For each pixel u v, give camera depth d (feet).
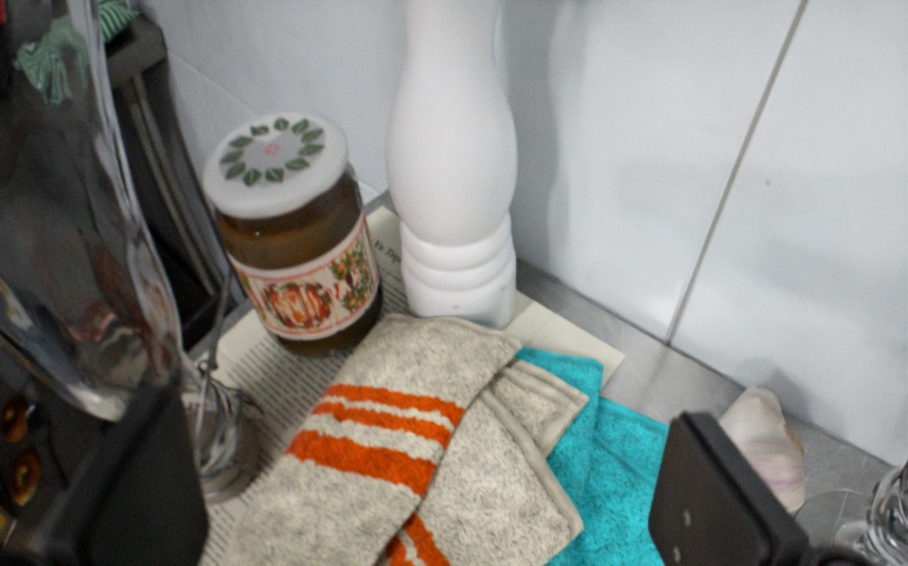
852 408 1.108
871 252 0.853
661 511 0.355
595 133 0.900
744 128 0.796
